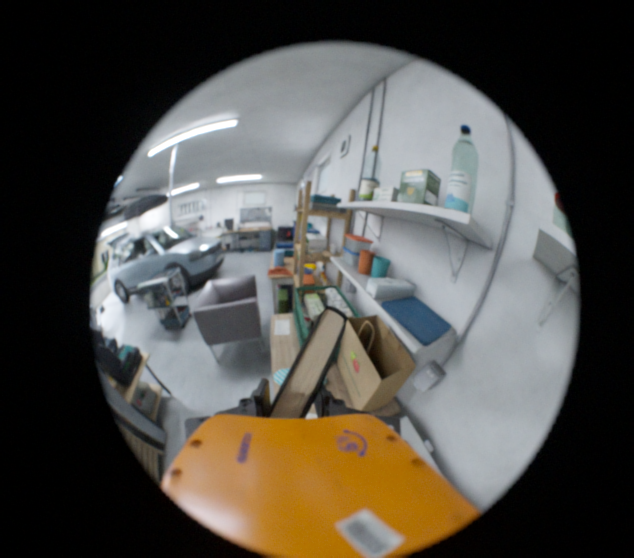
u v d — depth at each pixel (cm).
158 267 160.4
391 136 49.8
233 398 109.3
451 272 41.3
